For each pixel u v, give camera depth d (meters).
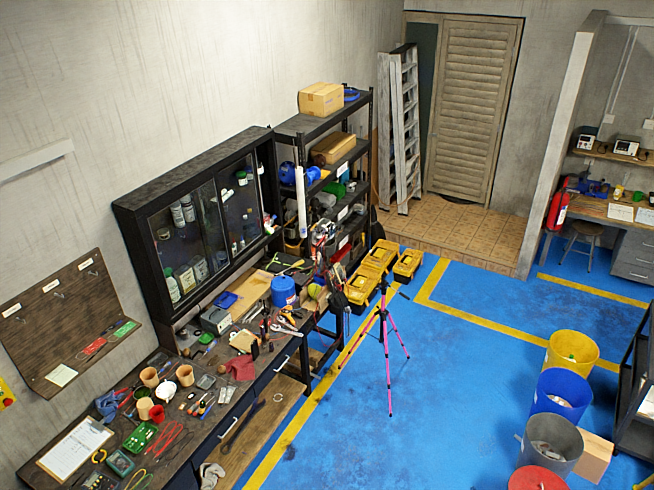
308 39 3.708
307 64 3.790
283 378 3.743
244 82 3.200
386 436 3.479
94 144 2.363
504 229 5.399
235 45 3.030
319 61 3.929
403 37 5.186
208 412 2.733
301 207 3.698
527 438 2.951
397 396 3.760
